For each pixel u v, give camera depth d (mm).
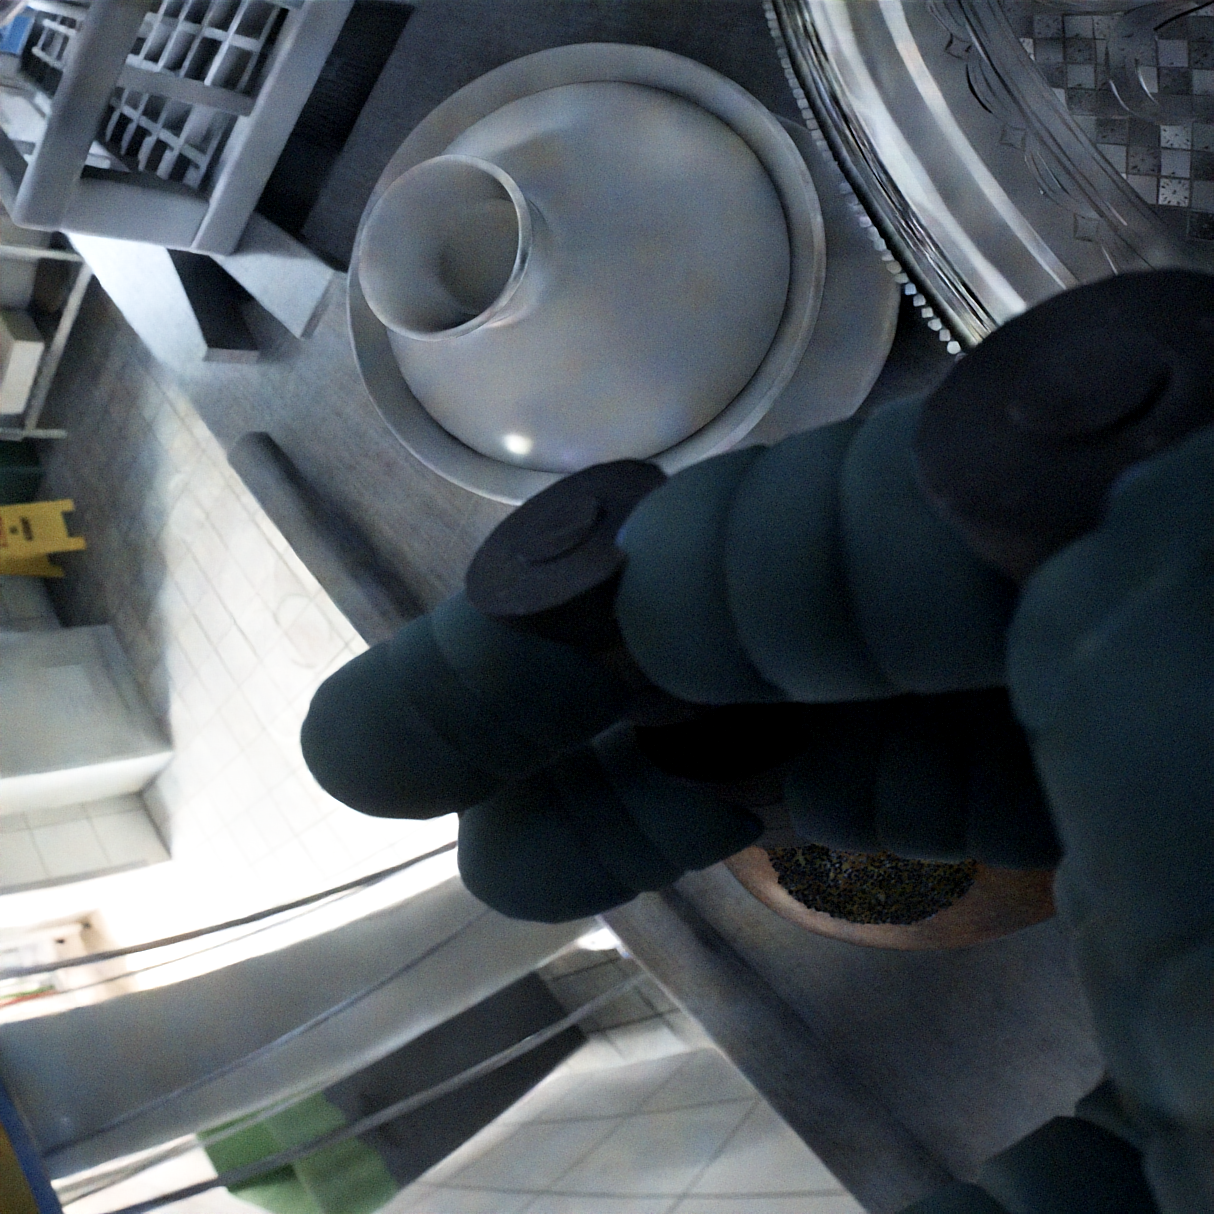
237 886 1567
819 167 122
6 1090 194
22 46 692
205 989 392
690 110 107
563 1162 381
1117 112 73
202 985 397
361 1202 373
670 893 120
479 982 426
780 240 94
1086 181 78
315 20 288
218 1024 354
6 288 2918
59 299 2622
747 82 156
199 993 386
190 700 1908
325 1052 338
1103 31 73
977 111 95
